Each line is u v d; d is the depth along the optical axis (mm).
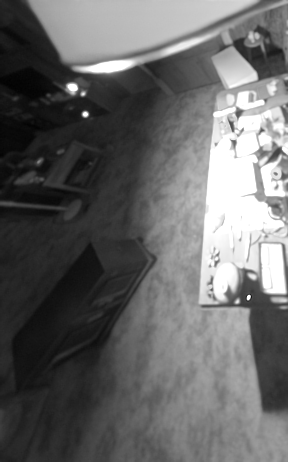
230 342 1141
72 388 1213
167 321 1290
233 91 1582
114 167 2426
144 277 1505
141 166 2299
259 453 886
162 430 1007
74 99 2899
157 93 3326
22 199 1882
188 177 1998
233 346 1127
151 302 1385
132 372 1181
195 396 1048
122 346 1274
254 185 937
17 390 900
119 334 1320
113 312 1316
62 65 2836
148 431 1018
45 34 2411
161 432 1004
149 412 1059
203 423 984
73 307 1061
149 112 3012
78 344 1136
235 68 1793
